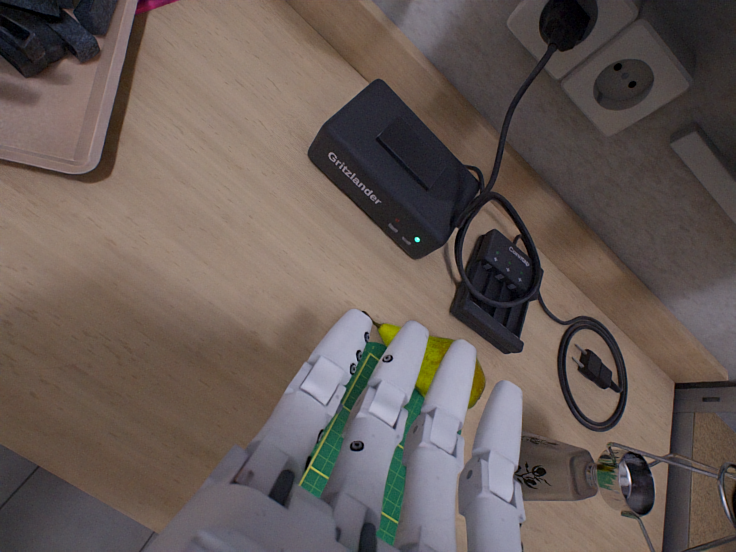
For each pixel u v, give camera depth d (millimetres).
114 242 266
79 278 251
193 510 57
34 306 236
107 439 234
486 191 299
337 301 334
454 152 441
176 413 255
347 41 403
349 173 338
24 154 236
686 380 534
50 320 238
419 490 96
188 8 346
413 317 367
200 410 262
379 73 413
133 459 238
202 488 65
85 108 277
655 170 371
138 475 236
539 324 449
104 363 244
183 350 267
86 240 259
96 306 251
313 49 404
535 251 420
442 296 391
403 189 336
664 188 379
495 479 112
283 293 313
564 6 272
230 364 279
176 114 313
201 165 311
